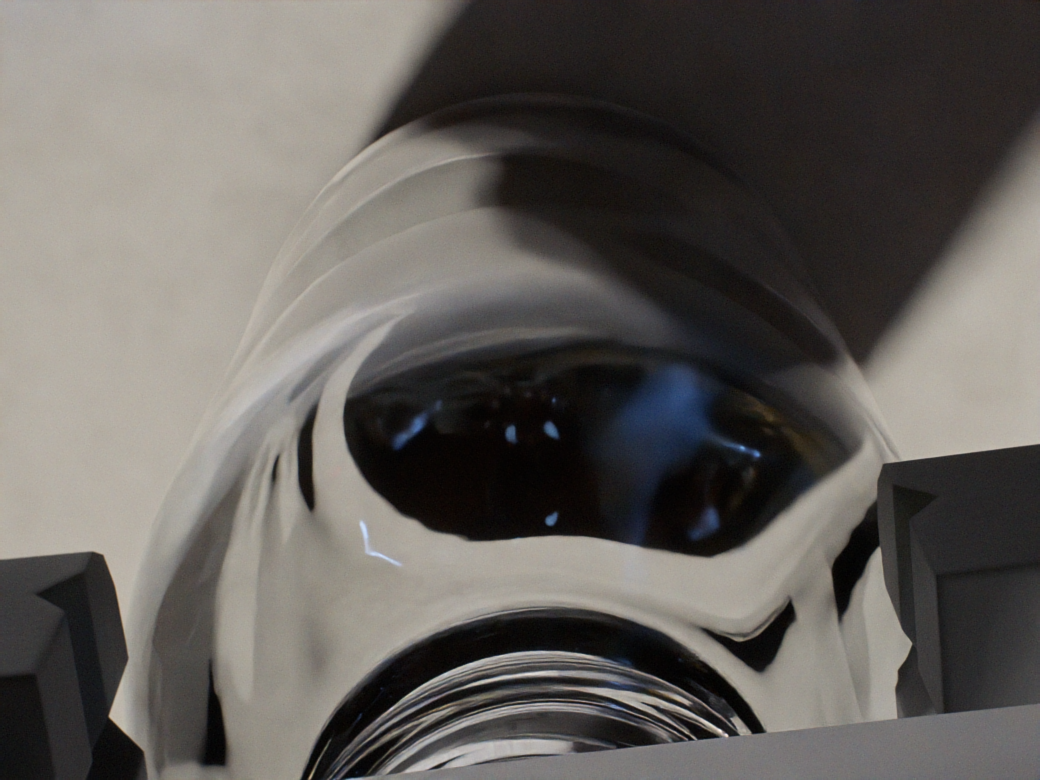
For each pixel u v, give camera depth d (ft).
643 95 0.589
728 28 0.586
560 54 0.586
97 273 0.596
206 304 0.599
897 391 0.611
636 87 0.589
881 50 0.589
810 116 0.592
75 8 0.580
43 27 0.580
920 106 0.593
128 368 0.602
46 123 0.586
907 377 0.610
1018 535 0.331
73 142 0.587
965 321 0.607
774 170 0.595
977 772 0.195
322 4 0.581
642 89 0.589
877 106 0.592
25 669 0.320
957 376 0.610
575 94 0.589
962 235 0.601
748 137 0.593
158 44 0.582
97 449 0.607
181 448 0.608
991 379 0.611
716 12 0.585
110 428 0.606
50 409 0.604
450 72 0.586
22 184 0.590
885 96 0.592
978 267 0.603
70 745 0.333
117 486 0.610
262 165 0.590
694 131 0.592
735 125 0.592
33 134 0.587
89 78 0.584
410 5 0.582
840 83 0.590
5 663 0.322
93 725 0.357
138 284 0.597
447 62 0.586
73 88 0.584
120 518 0.612
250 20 0.582
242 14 0.581
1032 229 0.601
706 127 0.592
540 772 0.207
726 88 0.590
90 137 0.587
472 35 0.584
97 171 0.589
